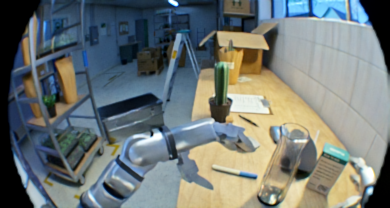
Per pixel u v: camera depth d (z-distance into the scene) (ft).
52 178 4.129
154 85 12.452
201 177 0.918
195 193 1.367
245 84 3.811
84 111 8.904
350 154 1.554
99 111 6.385
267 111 2.635
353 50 1.449
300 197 1.200
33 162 4.497
